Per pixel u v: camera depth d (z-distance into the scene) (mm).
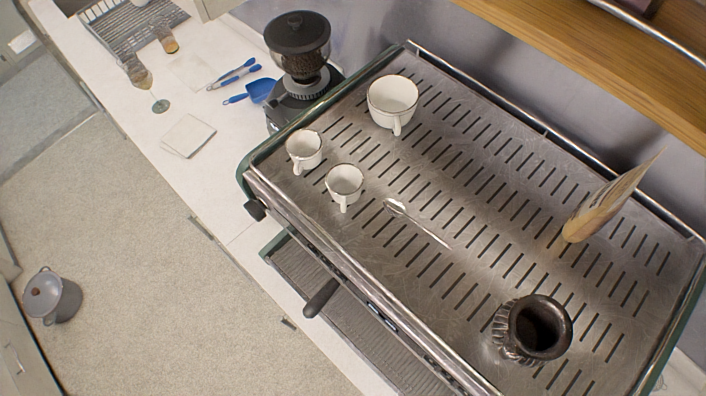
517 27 373
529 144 679
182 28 1544
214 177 1197
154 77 1412
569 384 496
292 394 1725
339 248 554
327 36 760
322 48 1140
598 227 527
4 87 2736
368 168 660
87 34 1564
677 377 892
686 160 548
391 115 639
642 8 337
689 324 772
